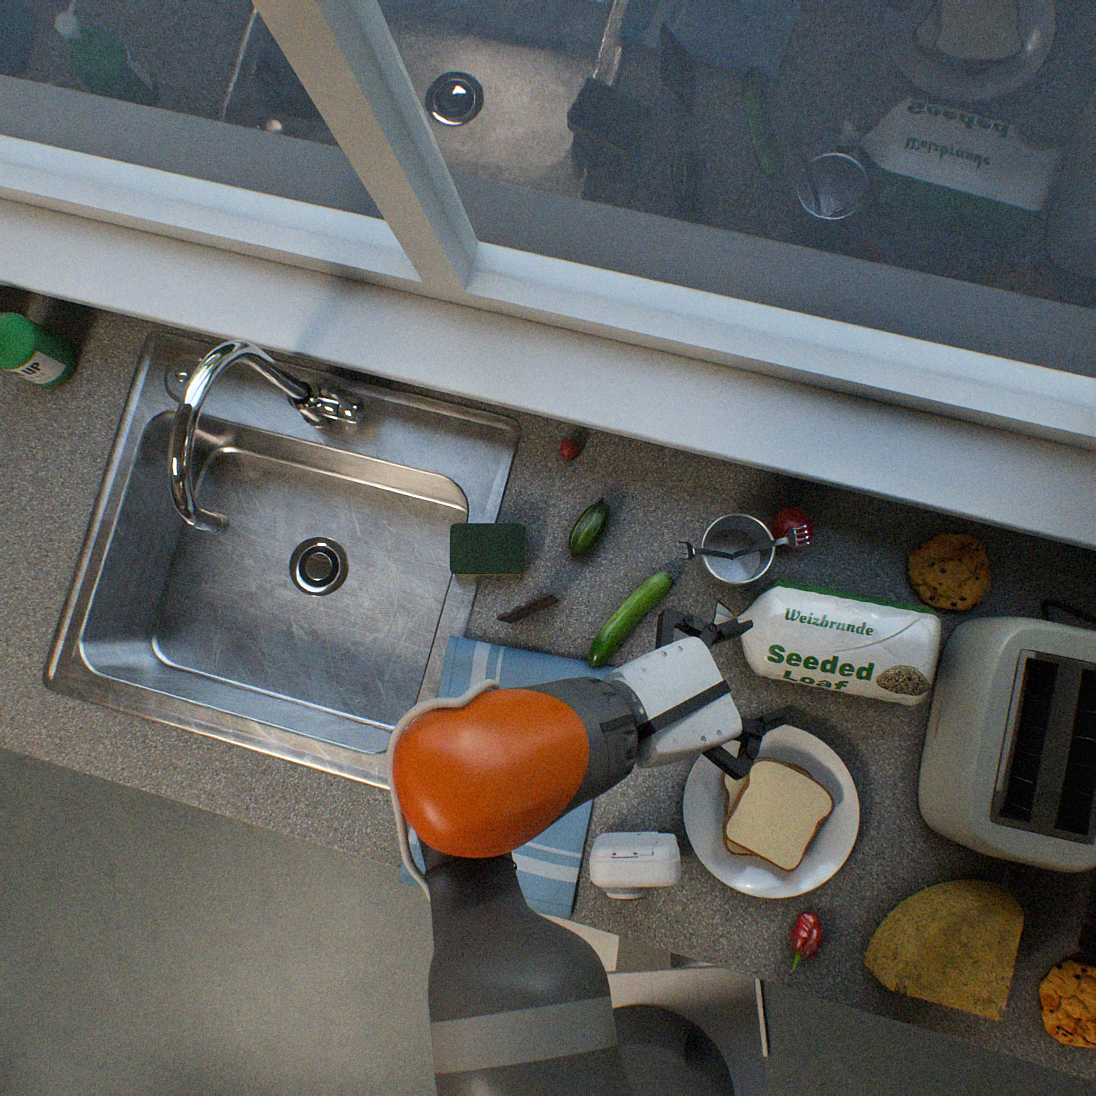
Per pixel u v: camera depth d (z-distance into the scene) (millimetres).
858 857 1283
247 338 1285
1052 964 1247
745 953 1285
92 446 1442
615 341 1237
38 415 1455
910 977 1166
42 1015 2292
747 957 1284
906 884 1274
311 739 1366
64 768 2344
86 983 2289
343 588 1559
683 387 1222
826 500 1331
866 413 1197
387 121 847
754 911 1289
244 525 1585
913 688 1186
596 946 2173
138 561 1499
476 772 787
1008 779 1160
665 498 1352
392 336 1266
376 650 1545
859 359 1155
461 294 1223
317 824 1356
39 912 2316
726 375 1218
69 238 1323
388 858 1342
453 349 1256
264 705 1478
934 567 1284
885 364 1152
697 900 1297
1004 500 1171
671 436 1218
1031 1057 1239
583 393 1234
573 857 1313
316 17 695
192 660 1572
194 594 1582
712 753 940
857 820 1268
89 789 2333
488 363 1250
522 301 1202
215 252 1301
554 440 1376
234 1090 2232
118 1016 2274
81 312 1464
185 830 2301
